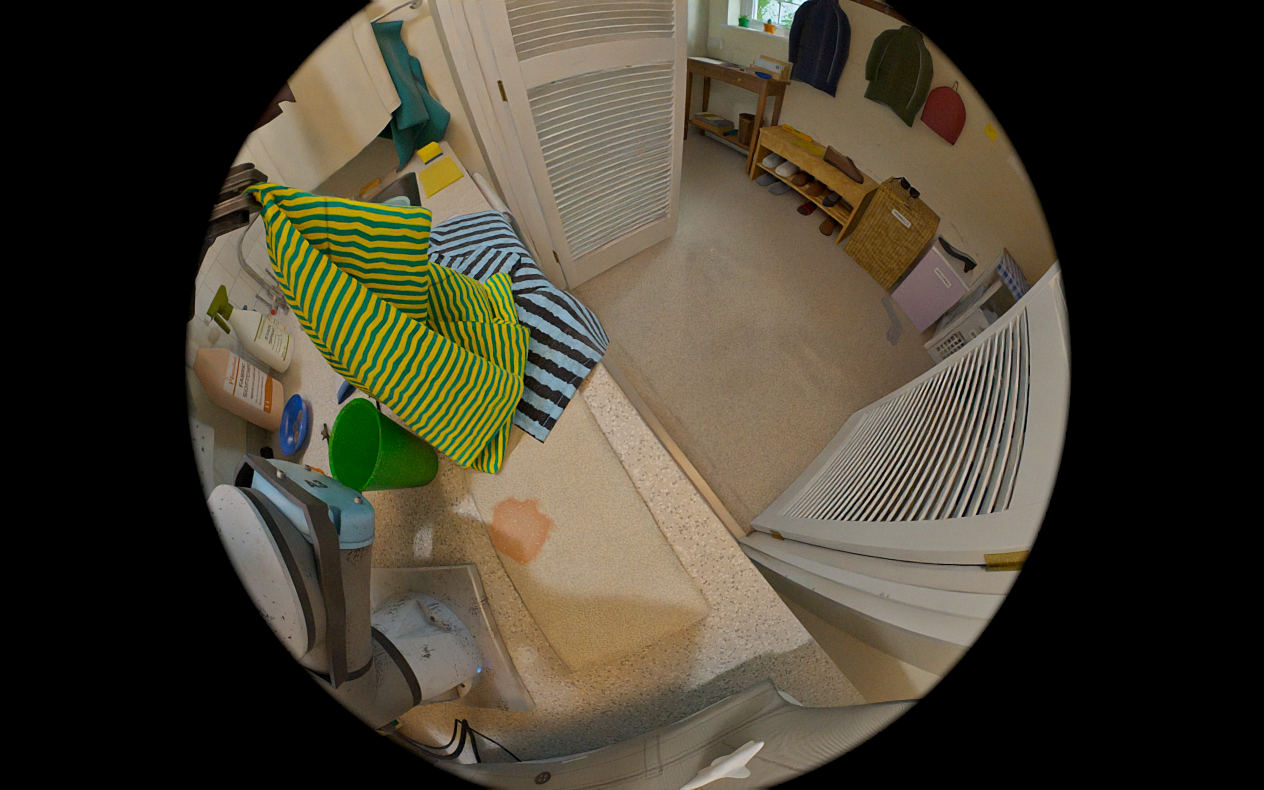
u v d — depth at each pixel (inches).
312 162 13.71
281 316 16.61
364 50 8.20
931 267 39.53
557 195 38.95
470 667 5.81
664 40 24.06
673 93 33.17
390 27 8.72
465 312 9.55
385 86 13.43
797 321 52.54
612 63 24.99
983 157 17.03
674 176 48.37
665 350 51.51
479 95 21.42
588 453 10.12
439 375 6.77
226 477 5.14
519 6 13.55
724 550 8.80
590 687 6.62
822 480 31.76
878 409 34.57
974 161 20.02
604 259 56.46
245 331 8.68
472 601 7.72
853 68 30.70
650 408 47.46
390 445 7.35
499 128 26.46
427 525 9.43
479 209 17.38
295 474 3.55
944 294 38.94
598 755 3.19
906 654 5.73
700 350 51.13
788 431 44.22
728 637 7.32
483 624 7.32
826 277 56.92
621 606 7.85
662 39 23.83
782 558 23.88
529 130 28.13
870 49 22.59
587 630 7.46
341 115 12.54
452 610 7.48
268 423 10.26
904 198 37.95
